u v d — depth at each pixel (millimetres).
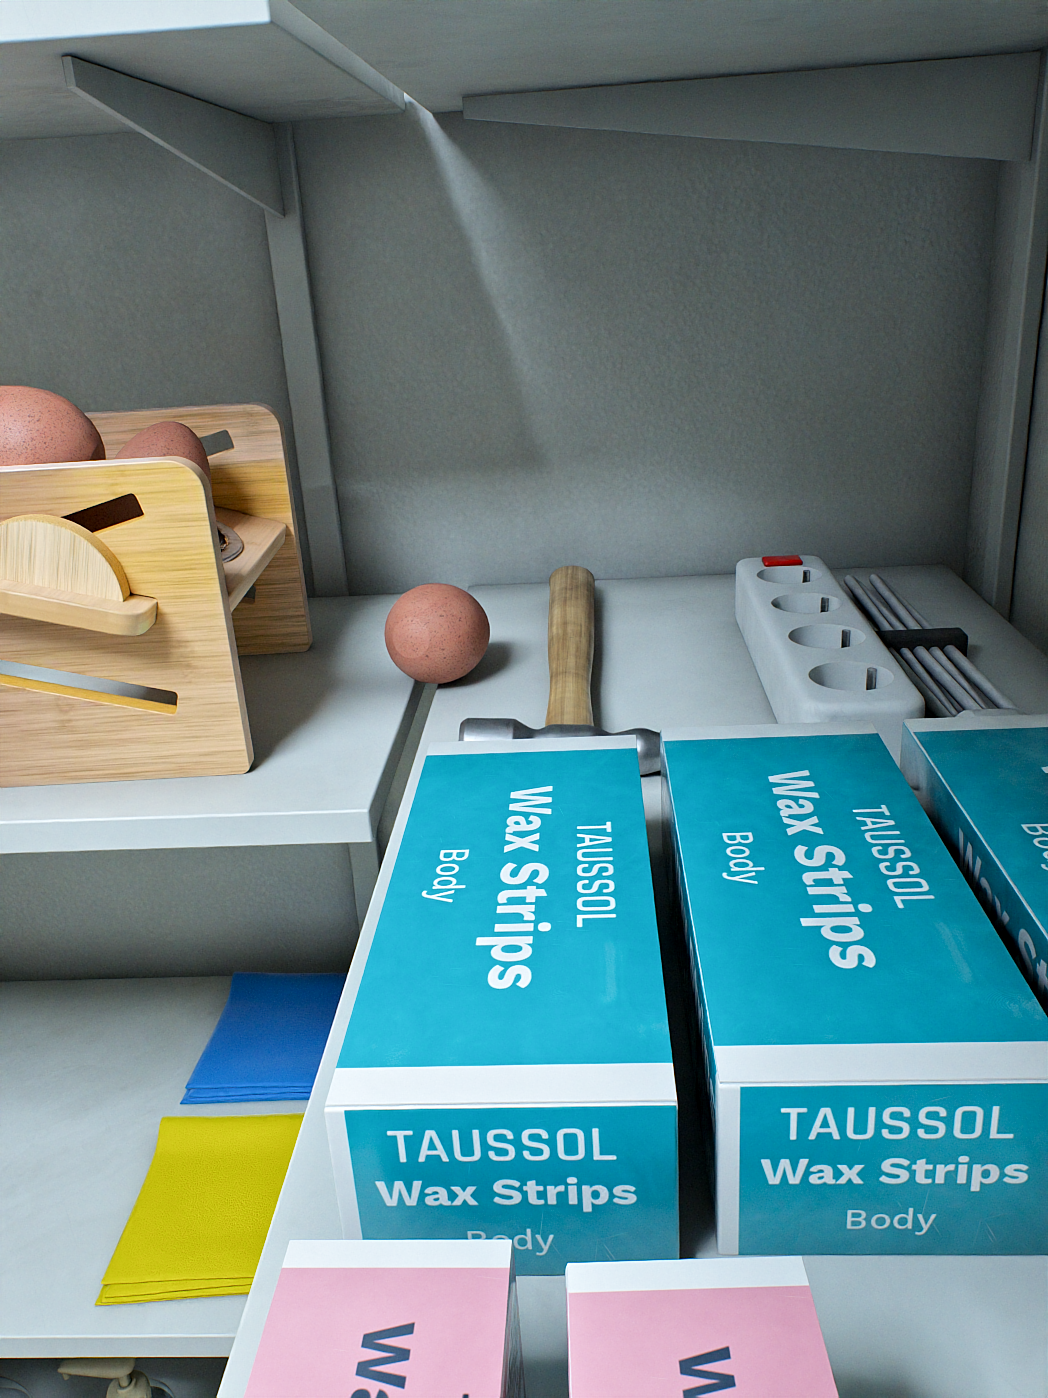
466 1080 285
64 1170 812
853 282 792
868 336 804
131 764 589
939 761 431
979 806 397
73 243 808
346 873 988
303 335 811
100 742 584
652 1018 302
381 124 770
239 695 577
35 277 818
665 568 874
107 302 822
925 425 825
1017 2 493
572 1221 289
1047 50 647
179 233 802
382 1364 218
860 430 828
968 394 816
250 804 558
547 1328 282
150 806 563
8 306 826
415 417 841
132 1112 862
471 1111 277
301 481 850
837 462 838
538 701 657
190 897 1005
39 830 558
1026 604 741
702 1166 327
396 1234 293
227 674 570
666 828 457
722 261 791
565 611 730
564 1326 282
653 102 674
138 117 528
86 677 743
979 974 311
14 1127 855
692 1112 347
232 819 551
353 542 878
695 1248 301
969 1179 285
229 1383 274
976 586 835
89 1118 859
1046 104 655
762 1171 287
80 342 833
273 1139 813
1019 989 304
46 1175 808
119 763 588
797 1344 216
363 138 774
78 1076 904
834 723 469
